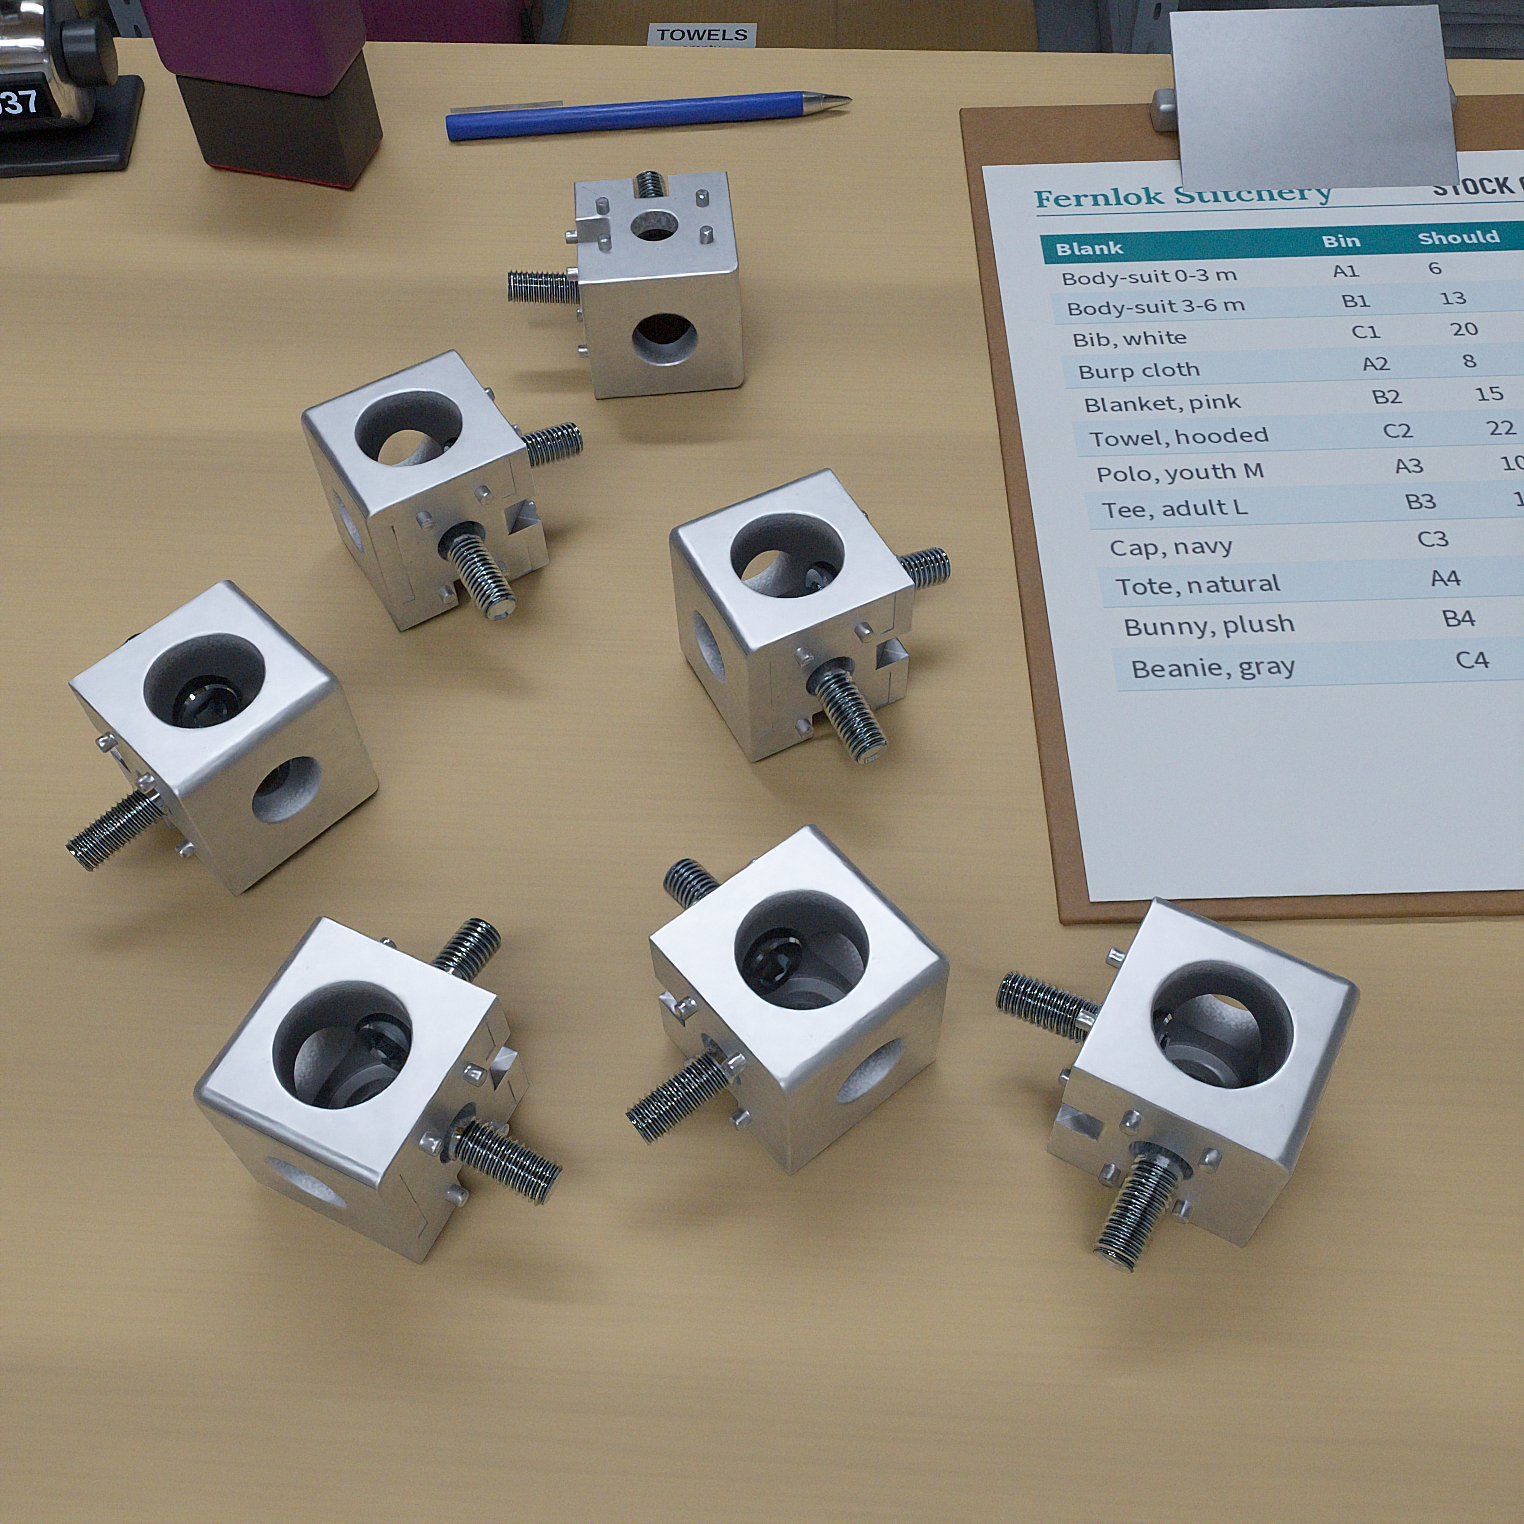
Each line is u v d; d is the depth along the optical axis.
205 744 0.371
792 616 0.388
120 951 0.398
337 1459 0.332
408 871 0.409
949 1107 0.372
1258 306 0.511
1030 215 0.537
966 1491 0.327
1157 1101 0.320
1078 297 0.515
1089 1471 0.329
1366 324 0.506
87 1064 0.381
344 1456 0.333
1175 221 0.534
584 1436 0.334
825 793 0.419
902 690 0.427
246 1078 0.326
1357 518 0.462
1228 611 0.444
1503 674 0.431
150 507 0.478
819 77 0.588
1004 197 0.543
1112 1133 0.338
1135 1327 0.344
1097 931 0.396
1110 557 0.456
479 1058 0.338
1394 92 0.548
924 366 0.505
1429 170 0.543
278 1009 0.334
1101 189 0.544
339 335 0.518
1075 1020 0.353
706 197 0.476
